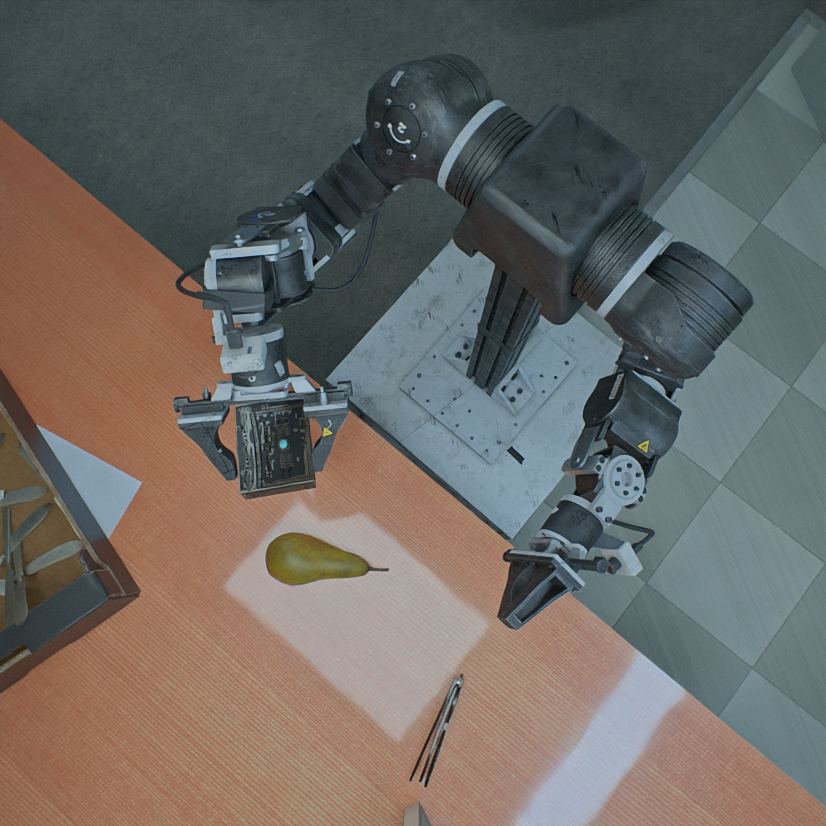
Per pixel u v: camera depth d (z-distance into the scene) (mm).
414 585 1069
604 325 1941
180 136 2027
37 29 2081
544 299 769
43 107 2040
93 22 2086
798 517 1858
